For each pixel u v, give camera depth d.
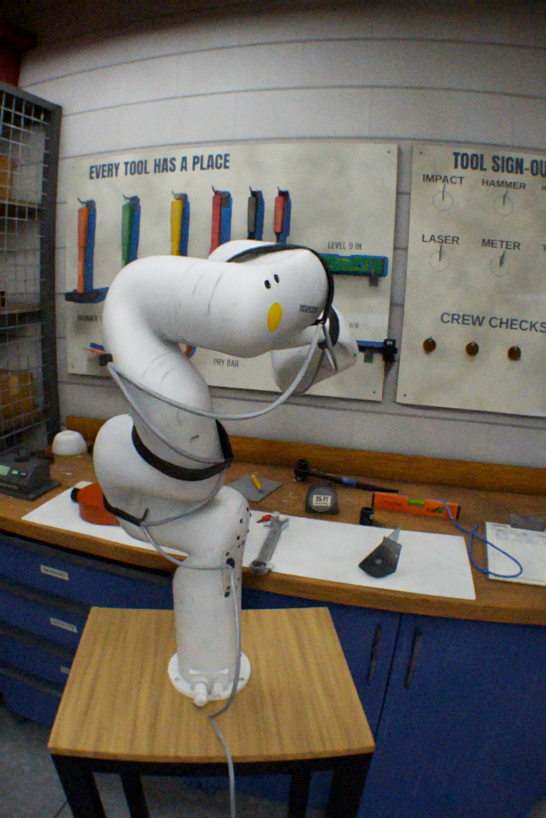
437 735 1.034
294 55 1.323
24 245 1.687
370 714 1.062
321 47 1.299
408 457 1.496
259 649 0.778
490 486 1.452
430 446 1.492
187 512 0.579
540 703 0.952
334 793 0.625
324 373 0.789
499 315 1.341
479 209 1.289
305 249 0.528
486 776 1.032
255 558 1.053
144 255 1.560
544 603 0.883
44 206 1.588
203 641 0.649
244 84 1.380
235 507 0.620
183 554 1.053
